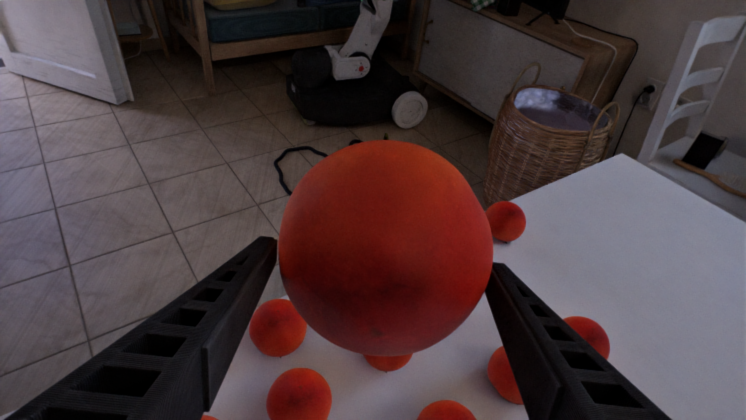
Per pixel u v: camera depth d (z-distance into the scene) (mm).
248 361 428
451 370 443
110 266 1451
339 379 424
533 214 652
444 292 92
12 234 1513
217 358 76
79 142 1959
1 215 1575
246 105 2369
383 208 91
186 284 1427
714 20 1272
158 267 1468
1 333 1233
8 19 2156
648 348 488
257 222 1682
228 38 2281
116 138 2011
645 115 1945
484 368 449
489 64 2106
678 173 1390
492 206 591
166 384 60
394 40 3183
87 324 1282
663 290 560
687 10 1698
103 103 2234
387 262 88
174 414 62
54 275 1401
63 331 1257
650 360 477
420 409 409
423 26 2393
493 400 423
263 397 403
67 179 1760
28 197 1659
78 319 1291
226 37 2272
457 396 423
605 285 556
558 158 1531
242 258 102
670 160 1450
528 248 594
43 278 1388
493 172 1763
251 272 97
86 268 1435
